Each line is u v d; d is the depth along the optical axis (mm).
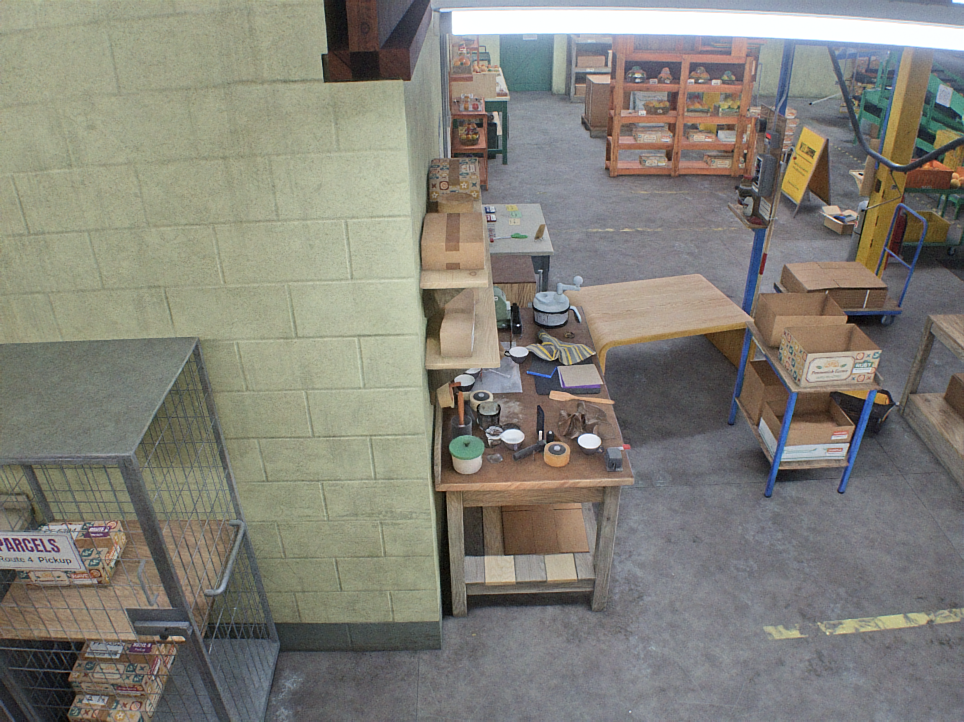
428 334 2796
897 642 3164
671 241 7242
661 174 9150
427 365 2614
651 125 10730
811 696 2958
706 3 1433
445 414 3307
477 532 3526
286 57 1908
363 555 2898
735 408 4563
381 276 2262
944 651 3100
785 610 3361
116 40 1857
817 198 8411
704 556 3678
